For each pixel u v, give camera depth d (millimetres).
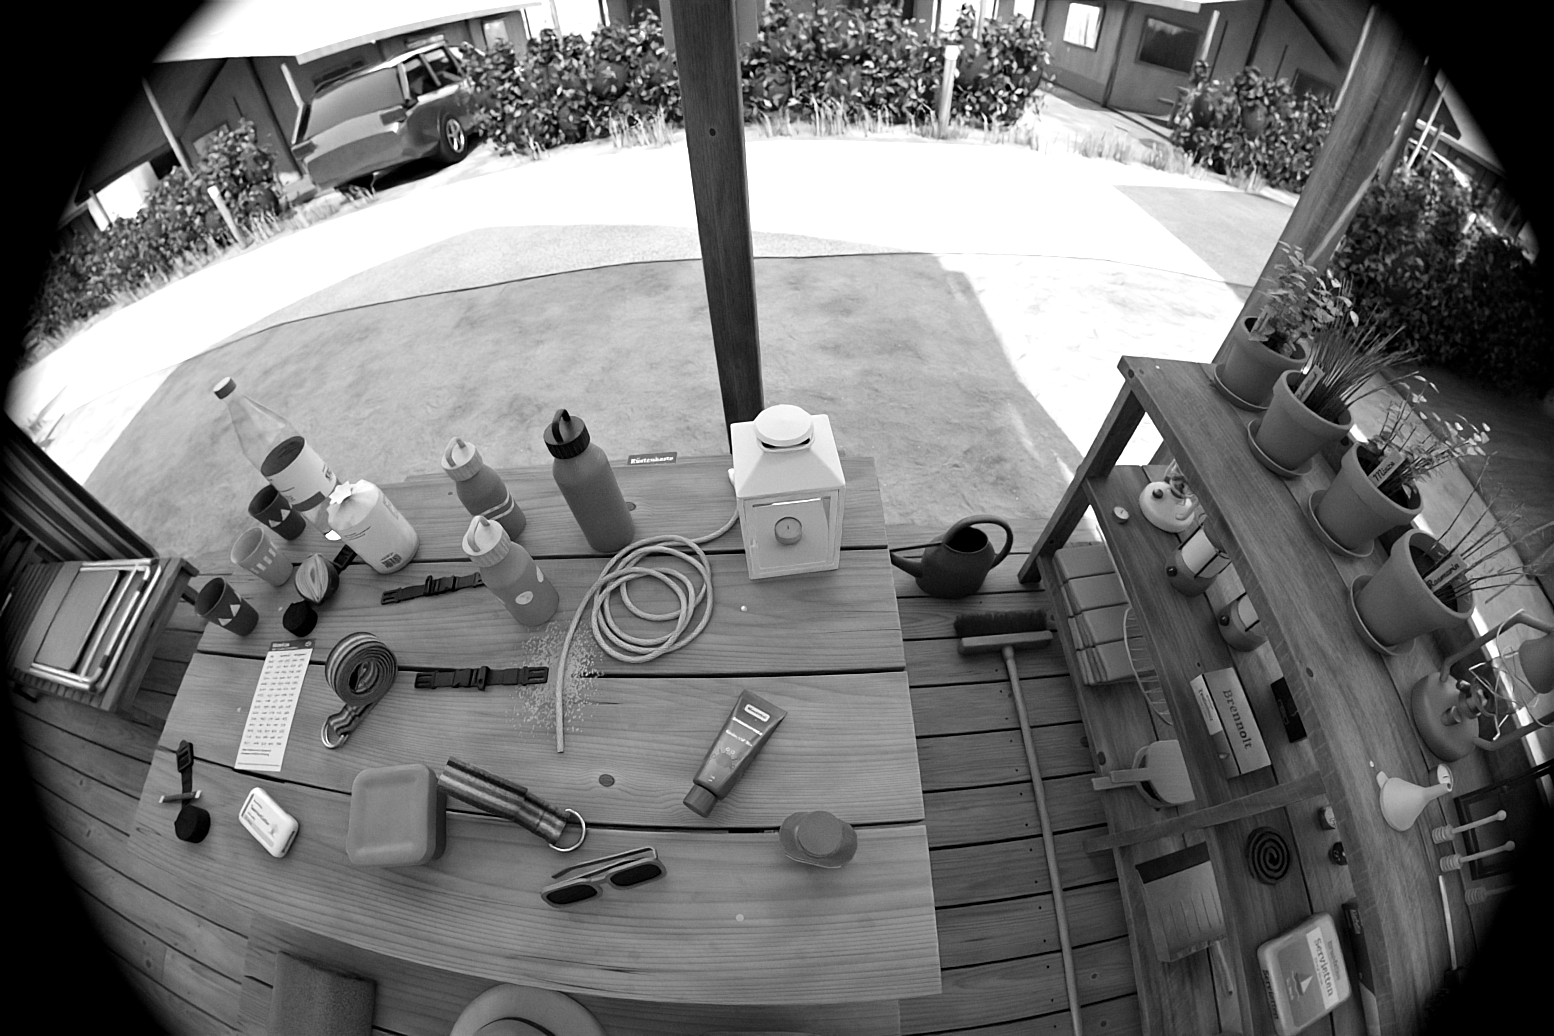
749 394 1148
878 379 2142
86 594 1114
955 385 2119
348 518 616
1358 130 568
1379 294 2093
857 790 543
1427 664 517
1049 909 1030
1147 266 2930
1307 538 661
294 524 751
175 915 874
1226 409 839
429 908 455
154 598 1169
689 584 687
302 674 613
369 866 437
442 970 627
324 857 473
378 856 441
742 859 503
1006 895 1058
